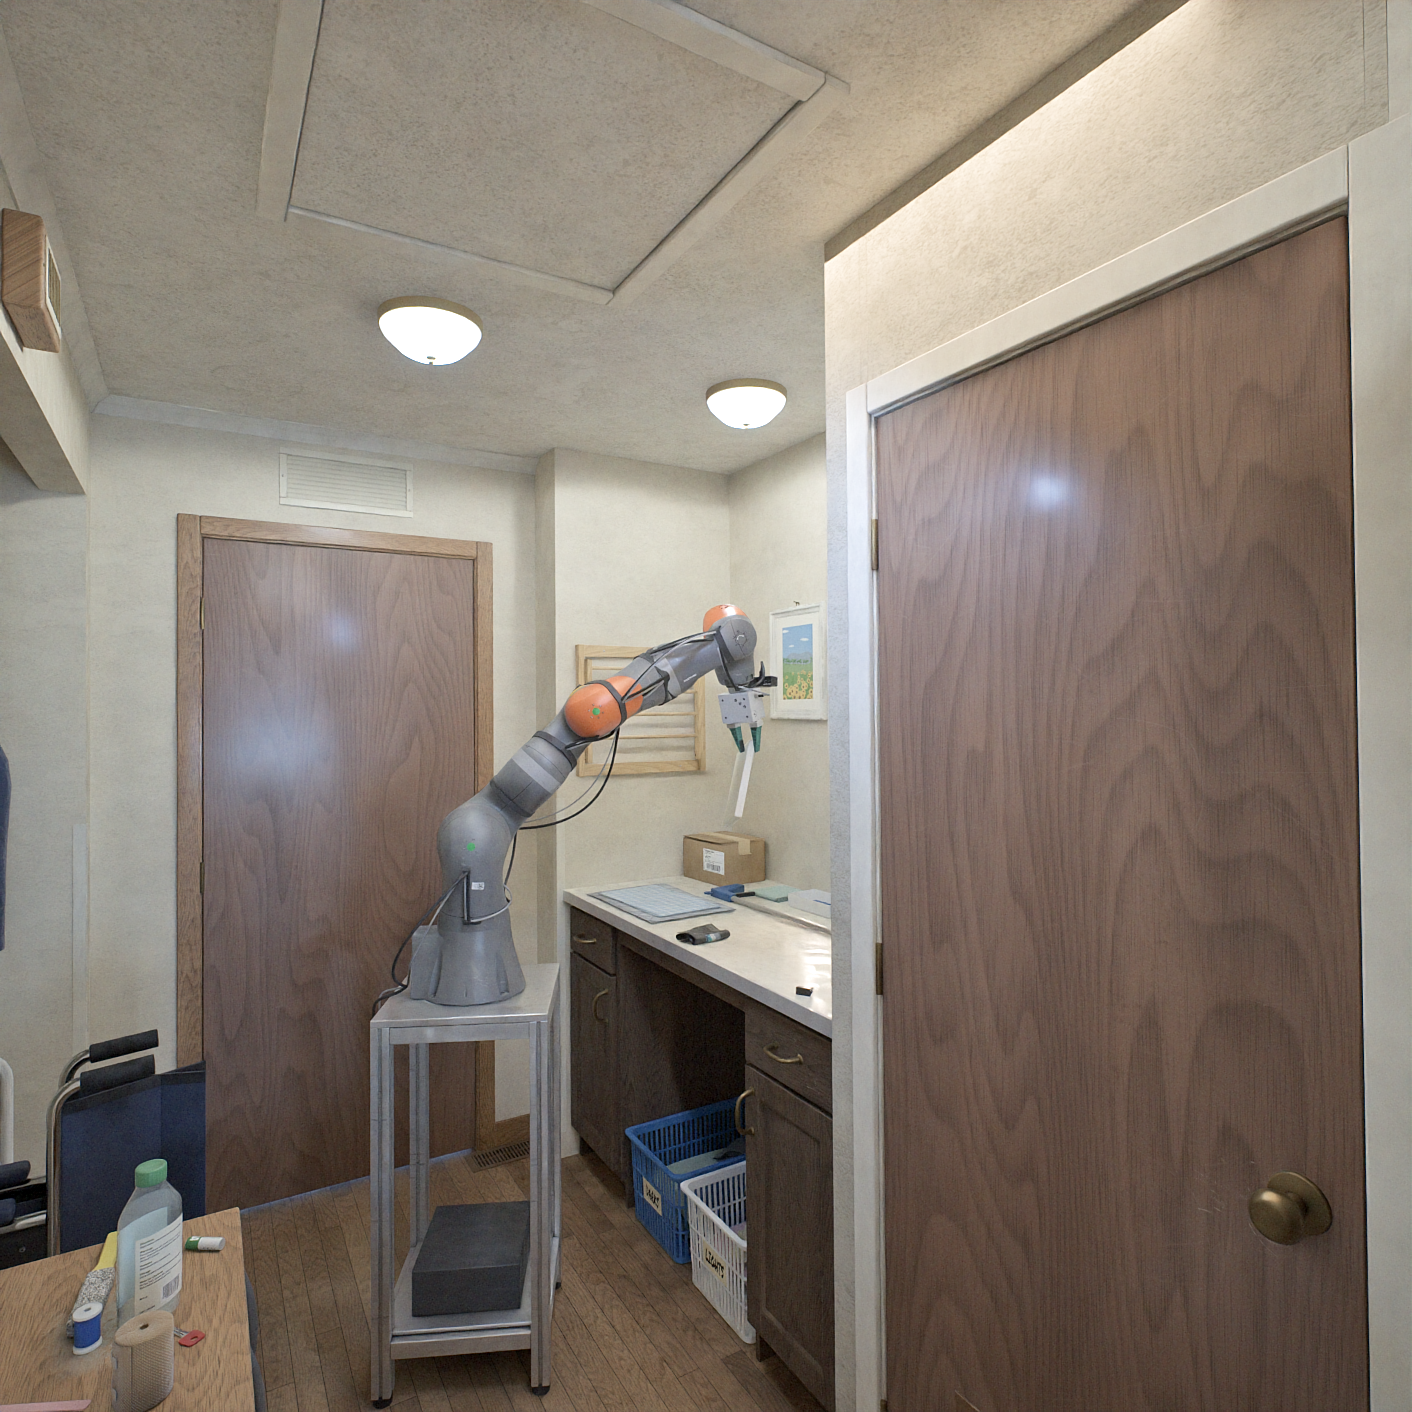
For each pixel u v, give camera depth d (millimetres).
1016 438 1253
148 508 2459
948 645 1367
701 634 2022
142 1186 1033
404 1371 1938
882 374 1496
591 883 2928
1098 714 1138
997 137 1280
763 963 2019
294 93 1207
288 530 2632
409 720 2821
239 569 2575
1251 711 972
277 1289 2217
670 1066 2643
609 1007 2580
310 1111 2650
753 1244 1908
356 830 2732
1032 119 1226
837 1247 1602
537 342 2065
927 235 1404
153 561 2463
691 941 2183
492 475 2977
